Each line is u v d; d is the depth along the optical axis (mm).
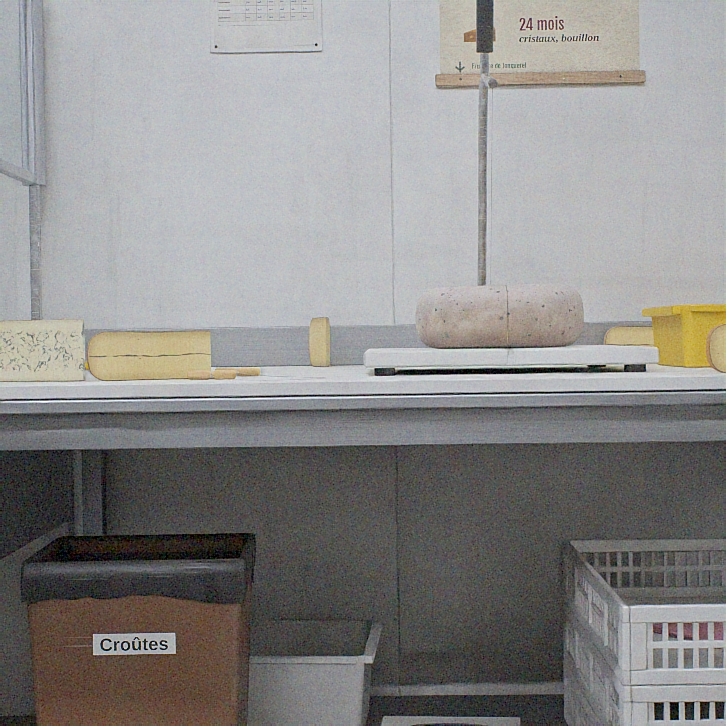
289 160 2646
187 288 2655
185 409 1717
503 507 2653
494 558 2655
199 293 2654
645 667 1803
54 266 2658
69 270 2658
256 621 2538
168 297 2656
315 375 1950
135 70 2648
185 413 1757
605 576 2652
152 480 2664
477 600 2658
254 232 2650
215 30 2638
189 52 2645
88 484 2576
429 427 1752
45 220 2657
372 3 2637
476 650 2660
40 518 2387
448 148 2640
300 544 2661
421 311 1993
